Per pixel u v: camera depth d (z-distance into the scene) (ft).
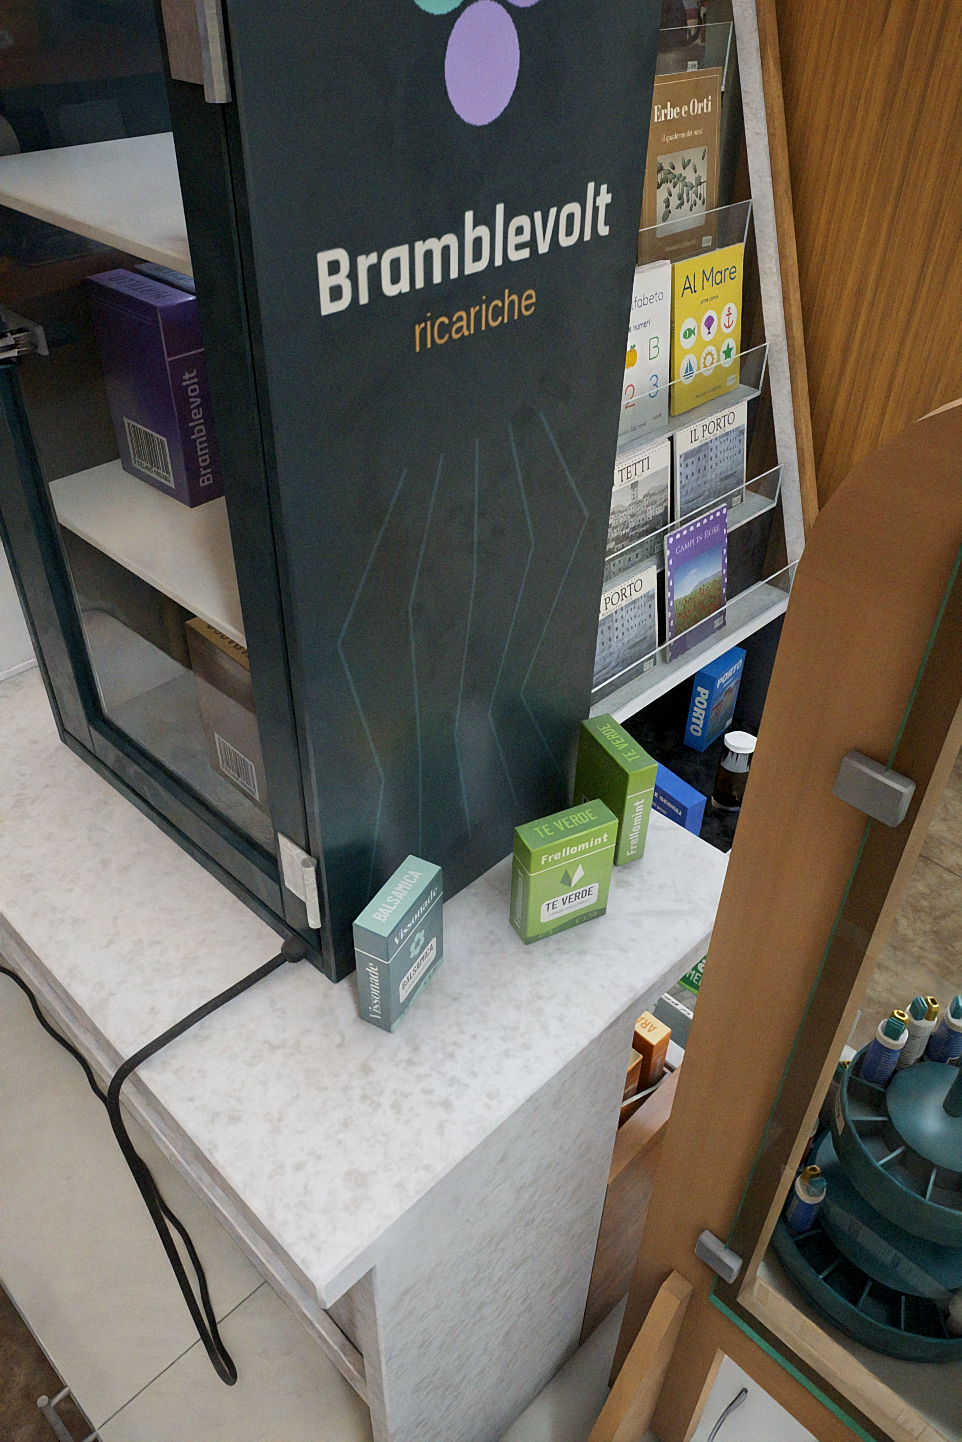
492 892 1.699
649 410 5.688
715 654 6.309
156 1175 2.658
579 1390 2.297
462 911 1.667
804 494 6.403
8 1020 3.006
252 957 1.590
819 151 5.652
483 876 1.725
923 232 5.457
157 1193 2.607
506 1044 1.479
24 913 1.649
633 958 1.600
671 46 5.409
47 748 1.956
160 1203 2.586
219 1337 2.353
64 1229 2.549
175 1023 1.497
